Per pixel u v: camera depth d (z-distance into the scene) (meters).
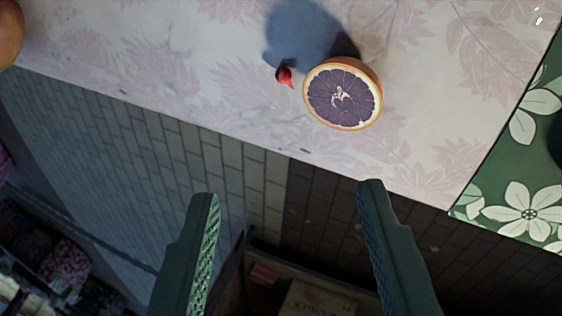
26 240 6.408
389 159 0.360
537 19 0.200
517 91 0.247
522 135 0.269
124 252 4.296
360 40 0.280
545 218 0.317
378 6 0.253
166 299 0.111
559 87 0.223
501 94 0.256
